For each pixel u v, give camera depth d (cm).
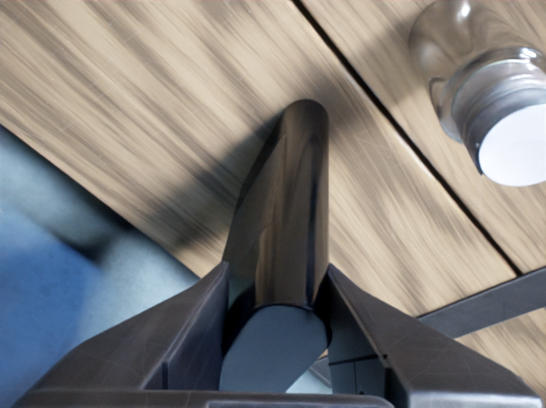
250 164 25.0
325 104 22.3
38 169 36.9
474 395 7.0
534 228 25.3
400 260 27.9
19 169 35.6
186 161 25.4
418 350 8.3
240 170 25.3
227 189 26.2
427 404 7.0
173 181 26.4
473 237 26.2
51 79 23.4
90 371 7.5
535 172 12.4
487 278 27.9
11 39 22.4
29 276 31.7
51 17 21.5
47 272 32.9
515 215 24.9
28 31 22.0
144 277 39.3
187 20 20.7
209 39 21.1
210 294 11.5
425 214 25.6
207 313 11.1
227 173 25.6
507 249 26.4
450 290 28.9
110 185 27.1
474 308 29.3
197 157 25.2
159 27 21.1
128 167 26.2
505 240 26.0
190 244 29.3
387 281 29.1
